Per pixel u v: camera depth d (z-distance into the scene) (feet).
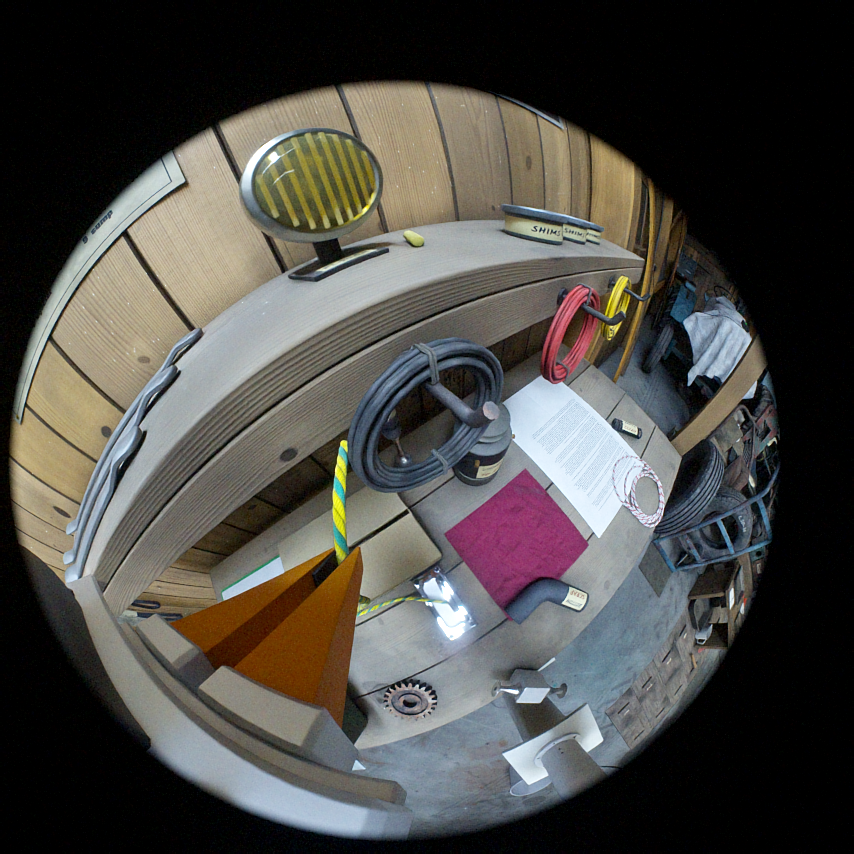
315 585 0.308
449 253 0.392
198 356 0.426
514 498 1.508
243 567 1.653
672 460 1.201
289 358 0.309
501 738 1.813
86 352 0.248
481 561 1.373
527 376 1.969
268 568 1.605
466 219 0.748
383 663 1.163
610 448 1.467
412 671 1.105
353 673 1.146
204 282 0.487
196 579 1.789
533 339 2.001
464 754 1.746
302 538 1.312
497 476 1.613
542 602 1.061
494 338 0.528
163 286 0.378
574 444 1.571
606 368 5.052
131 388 0.527
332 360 0.356
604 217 0.641
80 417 0.344
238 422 0.331
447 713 0.887
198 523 0.416
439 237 0.510
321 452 1.617
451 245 0.435
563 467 1.516
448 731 2.189
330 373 0.374
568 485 1.447
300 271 0.504
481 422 0.312
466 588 1.317
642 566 2.677
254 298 0.541
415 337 0.409
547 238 0.414
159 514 0.325
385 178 0.456
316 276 0.420
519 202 0.678
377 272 0.378
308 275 0.444
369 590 1.114
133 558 0.316
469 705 0.892
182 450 0.288
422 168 0.437
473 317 0.437
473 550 1.415
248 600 0.205
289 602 0.242
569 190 0.538
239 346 0.352
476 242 0.440
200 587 1.951
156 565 0.392
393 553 1.165
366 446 0.435
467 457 1.281
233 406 0.306
